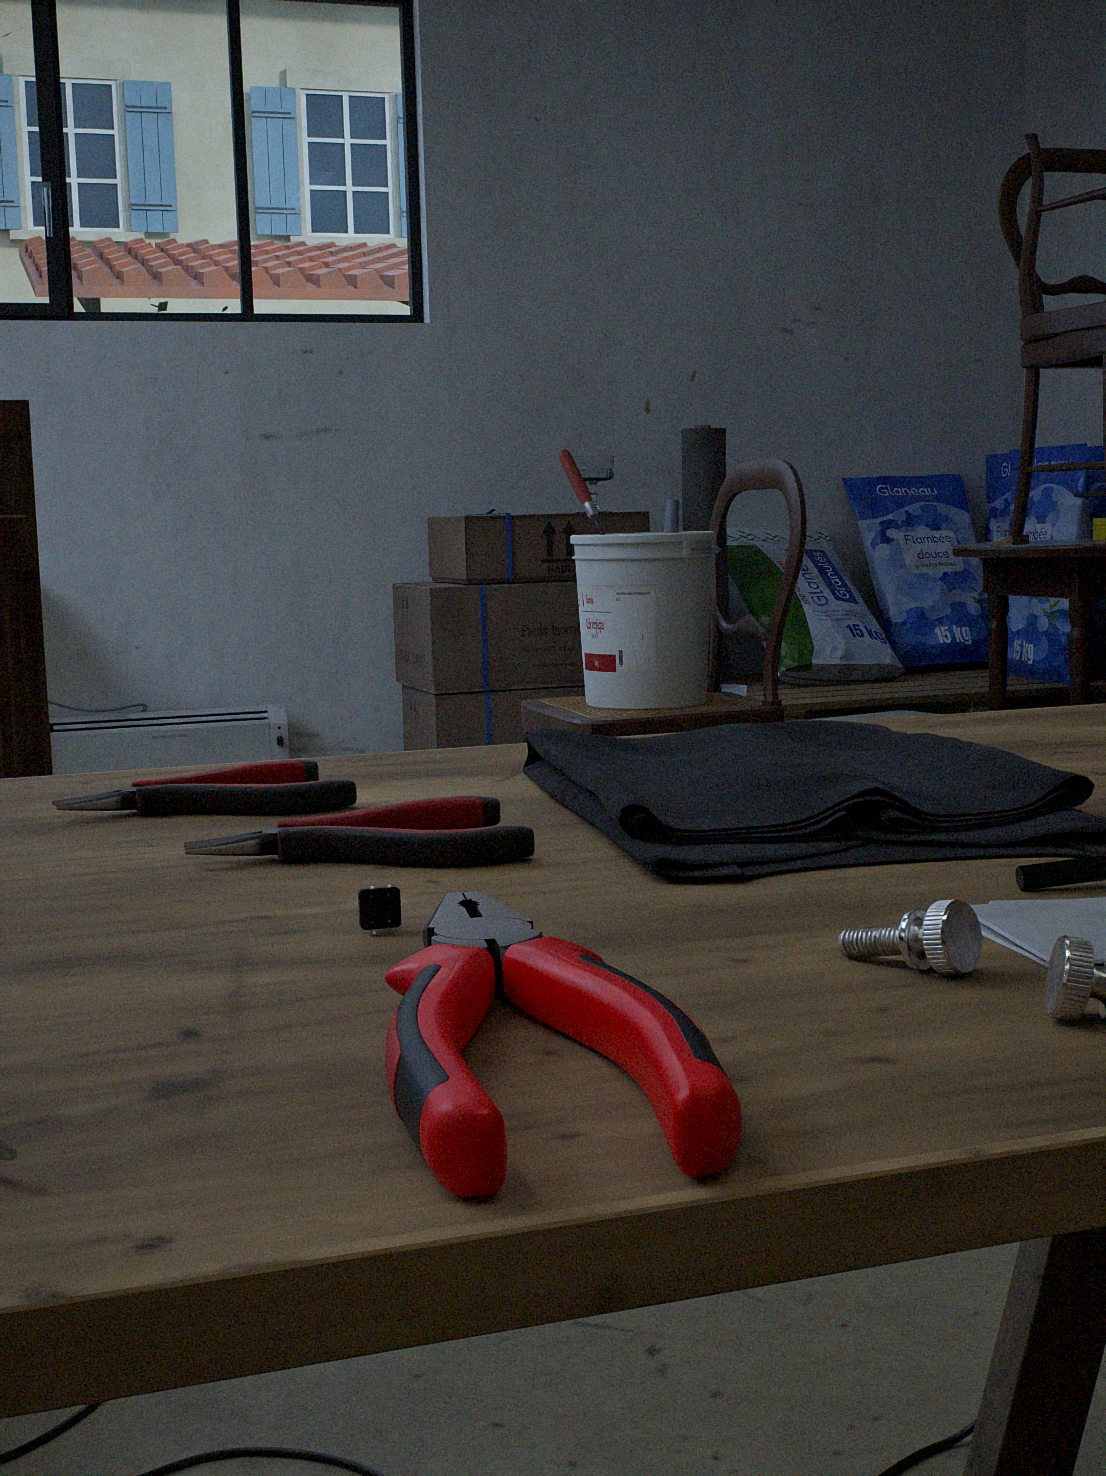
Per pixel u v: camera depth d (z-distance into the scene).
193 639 4.698
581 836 0.662
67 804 0.724
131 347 4.569
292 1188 0.319
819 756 0.790
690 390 5.049
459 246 4.801
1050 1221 0.331
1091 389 5.052
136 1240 0.297
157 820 0.724
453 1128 0.307
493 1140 0.306
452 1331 0.296
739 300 5.064
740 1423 1.601
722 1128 0.314
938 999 0.430
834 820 0.619
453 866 0.611
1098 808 0.692
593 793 0.687
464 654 4.433
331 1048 0.403
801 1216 0.315
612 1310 0.305
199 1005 0.442
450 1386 1.684
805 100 5.059
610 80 4.879
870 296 5.188
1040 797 0.638
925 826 0.630
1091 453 4.809
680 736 0.821
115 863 0.633
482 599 4.431
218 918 0.540
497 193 4.817
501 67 4.782
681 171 4.969
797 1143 0.334
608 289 4.942
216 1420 1.632
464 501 4.882
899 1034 0.402
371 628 4.842
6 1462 1.569
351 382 4.752
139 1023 0.428
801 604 4.840
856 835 0.623
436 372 4.819
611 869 0.598
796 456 5.171
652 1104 0.343
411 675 4.615
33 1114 0.363
